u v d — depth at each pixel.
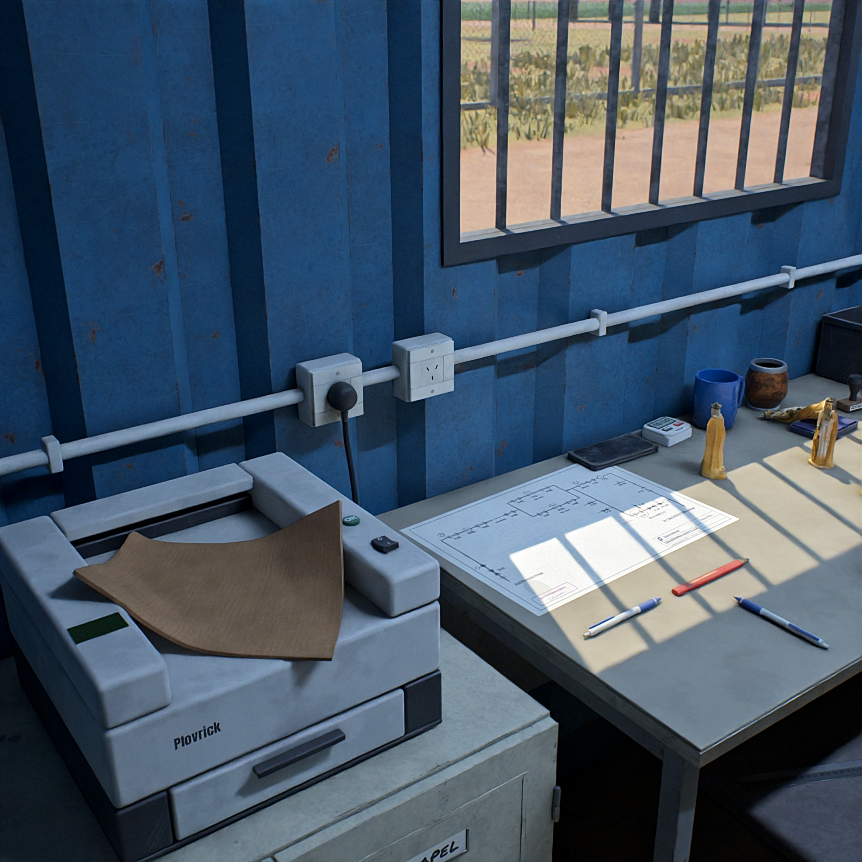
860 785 1.416
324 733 1.057
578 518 1.559
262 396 1.378
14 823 1.032
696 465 1.732
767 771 1.443
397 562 1.078
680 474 1.700
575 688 1.276
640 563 1.434
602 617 1.311
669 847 1.193
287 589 1.110
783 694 1.163
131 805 0.950
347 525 1.152
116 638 0.954
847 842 1.321
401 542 1.117
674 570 1.416
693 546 1.477
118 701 0.902
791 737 1.508
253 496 1.292
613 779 2.106
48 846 1.003
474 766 1.108
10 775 1.096
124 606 1.008
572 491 1.644
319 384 1.385
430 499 1.623
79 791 1.073
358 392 1.427
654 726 1.132
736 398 1.850
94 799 1.009
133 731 0.921
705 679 1.190
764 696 1.160
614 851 1.929
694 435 1.850
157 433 1.292
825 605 1.332
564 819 2.005
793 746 1.490
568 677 1.283
